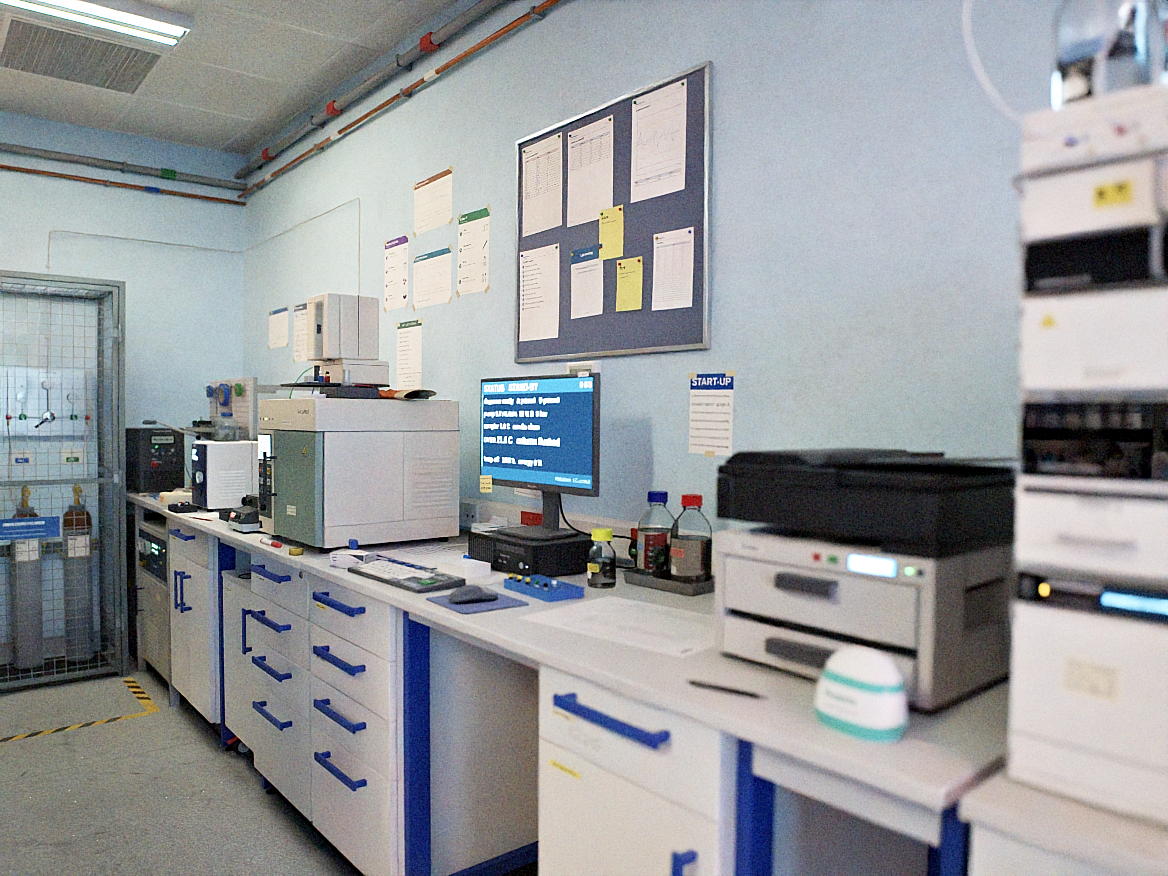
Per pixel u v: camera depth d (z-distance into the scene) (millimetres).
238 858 2404
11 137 4196
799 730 1101
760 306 2034
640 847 1331
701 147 2159
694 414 2203
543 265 2680
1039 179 928
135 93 3974
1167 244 811
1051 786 900
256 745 2763
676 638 1566
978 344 1624
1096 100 860
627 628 1639
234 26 3298
